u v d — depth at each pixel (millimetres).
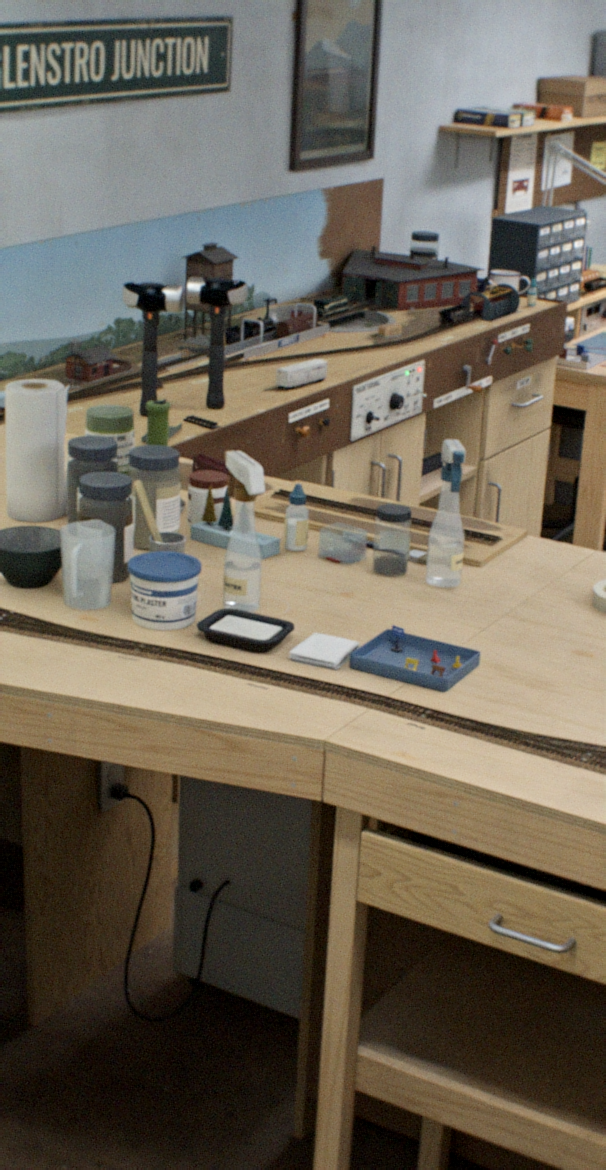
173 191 4246
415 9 5081
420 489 4536
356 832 2248
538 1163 2806
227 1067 3263
